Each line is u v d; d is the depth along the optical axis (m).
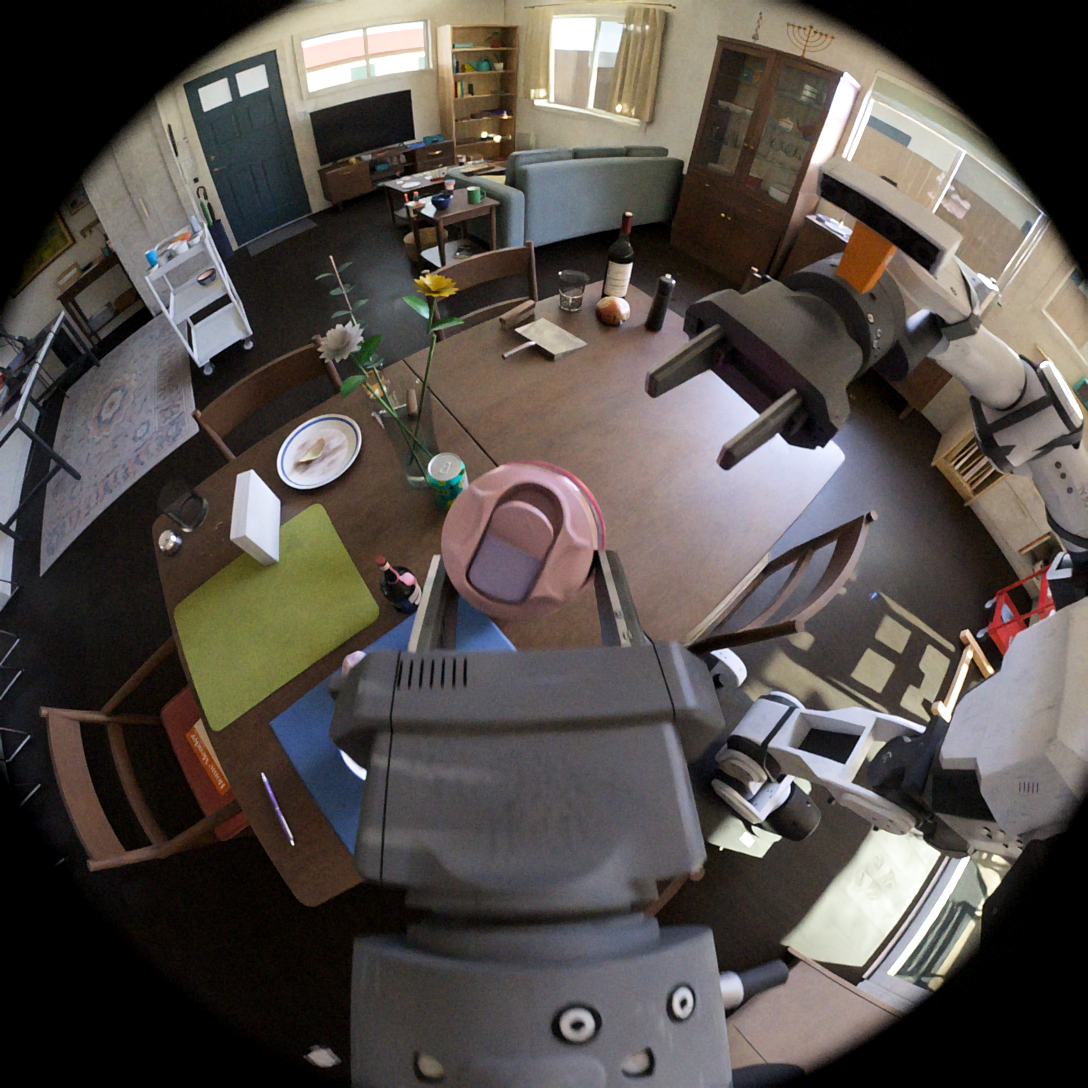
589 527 0.148
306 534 0.742
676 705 0.098
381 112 2.541
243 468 0.806
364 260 2.573
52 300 1.566
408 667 0.107
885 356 0.234
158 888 0.784
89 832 0.342
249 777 0.531
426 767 0.087
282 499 0.776
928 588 1.609
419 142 3.147
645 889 0.069
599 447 0.875
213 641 0.628
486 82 2.867
